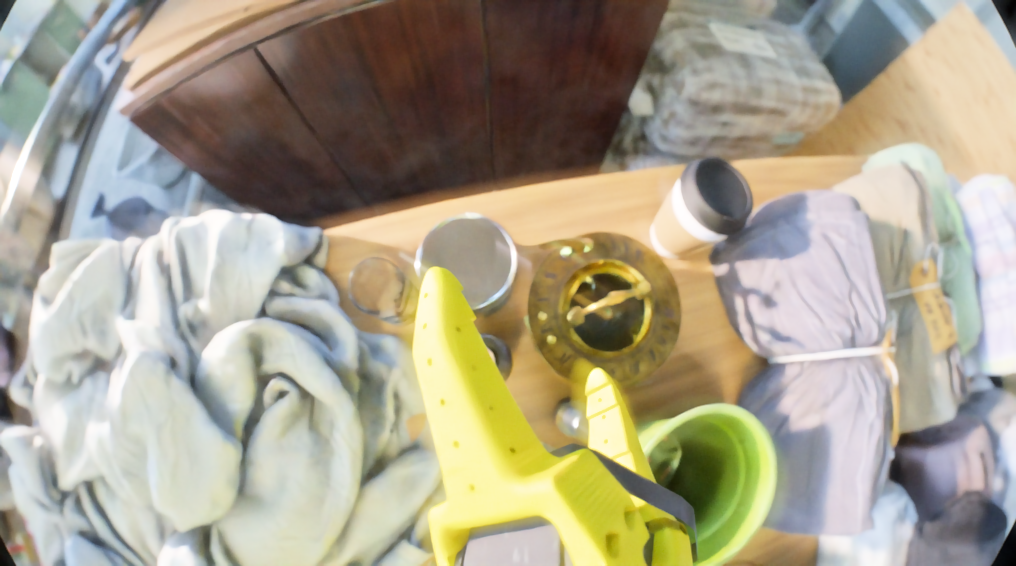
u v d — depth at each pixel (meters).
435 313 0.085
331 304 0.277
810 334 0.215
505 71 0.487
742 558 0.248
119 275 0.239
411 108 0.524
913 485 0.202
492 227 0.282
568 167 0.813
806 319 0.218
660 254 0.328
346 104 0.474
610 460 0.074
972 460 0.139
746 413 0.185
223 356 0.207
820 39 1.550
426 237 0.279
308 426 0.229
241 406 0.203
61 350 0.178
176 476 0.157
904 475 0.222
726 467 0.216
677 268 0.324
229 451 0.174
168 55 0.287
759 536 0.253
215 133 0.422
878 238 0.245
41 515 0.145
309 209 0.731
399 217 0.339
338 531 0.202
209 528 0.185
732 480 0.206
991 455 0.127
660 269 0.269
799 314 0.227
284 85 0.396
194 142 0.417
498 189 0.856
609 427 0.117
